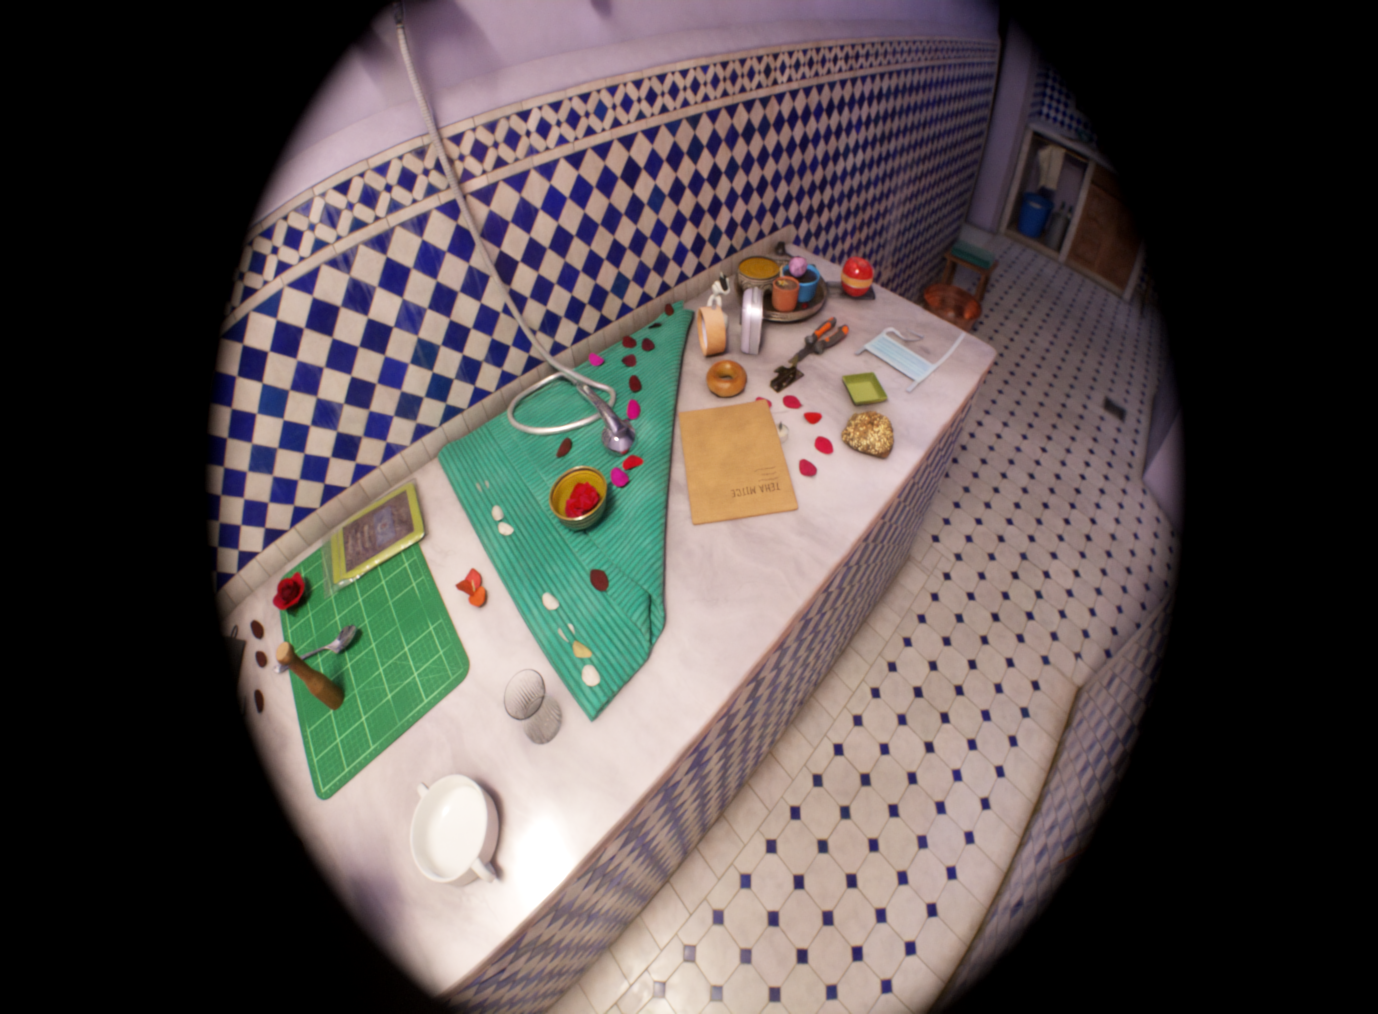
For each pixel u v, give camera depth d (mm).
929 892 1076
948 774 1253
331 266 668
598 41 859
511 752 610
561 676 663
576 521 759
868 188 1768
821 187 1545
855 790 1250
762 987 982
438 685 665
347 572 777
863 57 1393
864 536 873
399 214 715
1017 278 3074
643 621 696
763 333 1212
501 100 753
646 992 982
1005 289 2966
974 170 2555
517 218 873
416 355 846
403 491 894
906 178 1963
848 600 1087
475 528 835
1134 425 2119
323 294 677
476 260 852
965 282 3016
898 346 1153
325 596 760
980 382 1148
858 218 1815
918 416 996
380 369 805
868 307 1279
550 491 793
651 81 937
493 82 752
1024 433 2100
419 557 809
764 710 941
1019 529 1766
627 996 977
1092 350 2532
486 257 820
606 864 630
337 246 663
